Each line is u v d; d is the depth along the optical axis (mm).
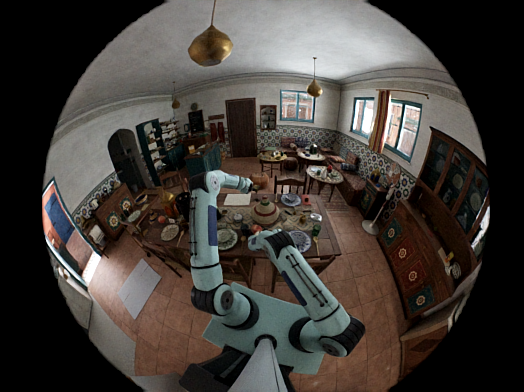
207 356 669
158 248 841
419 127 928
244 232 1175
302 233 1081
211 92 3320
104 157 1378
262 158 3335
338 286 1337
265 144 4533
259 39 986
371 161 2424
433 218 856
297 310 450
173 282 1340
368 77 1558
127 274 1208
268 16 434
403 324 579
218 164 4038
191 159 2994
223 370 125
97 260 1103
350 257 1647
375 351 482
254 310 422
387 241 1523
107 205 1440
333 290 1307
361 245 1784
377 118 1745
